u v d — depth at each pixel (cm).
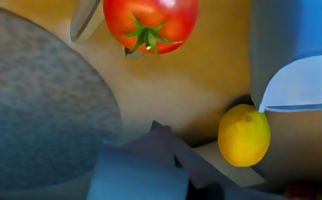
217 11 41.7
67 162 64.2
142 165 10.4
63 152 62.0
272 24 30.7
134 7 28.5
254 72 36.2
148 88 51.0
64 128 57.1
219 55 46.4
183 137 59.3
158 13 28.5
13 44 44.9
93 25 36.7
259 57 32.7
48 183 69.7
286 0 30.3
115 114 54.4
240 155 50.5
